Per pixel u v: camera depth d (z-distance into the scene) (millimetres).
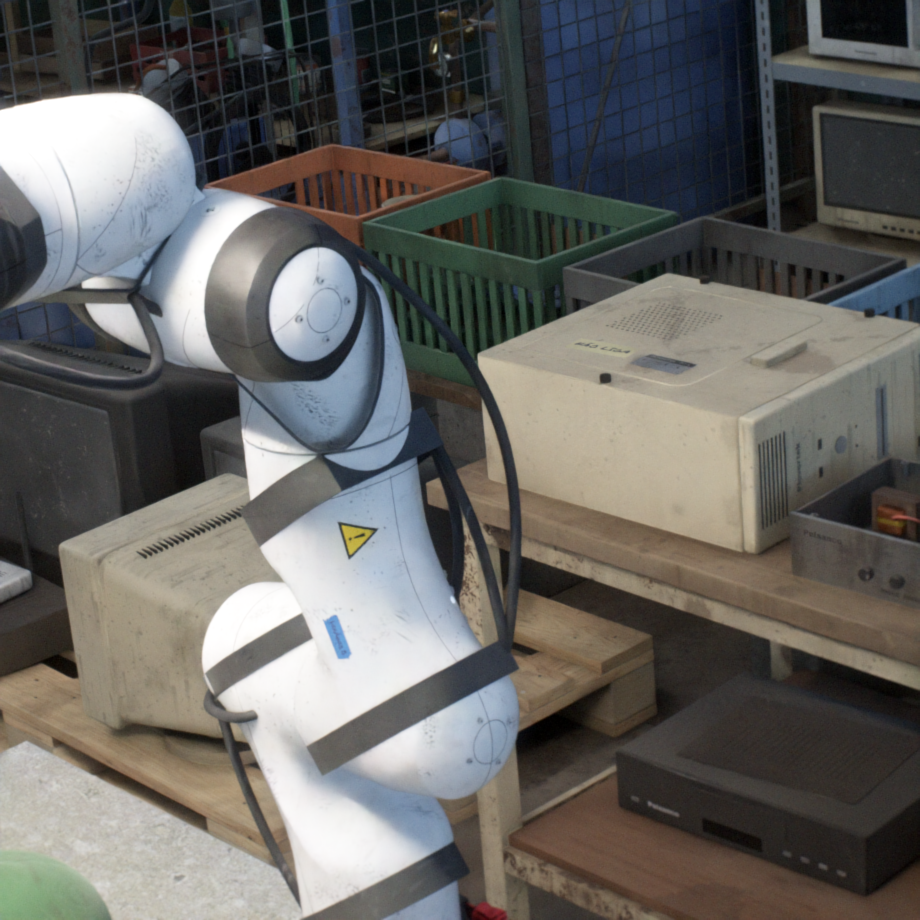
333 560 1606
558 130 6212
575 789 3399
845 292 3886
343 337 1494
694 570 2813
